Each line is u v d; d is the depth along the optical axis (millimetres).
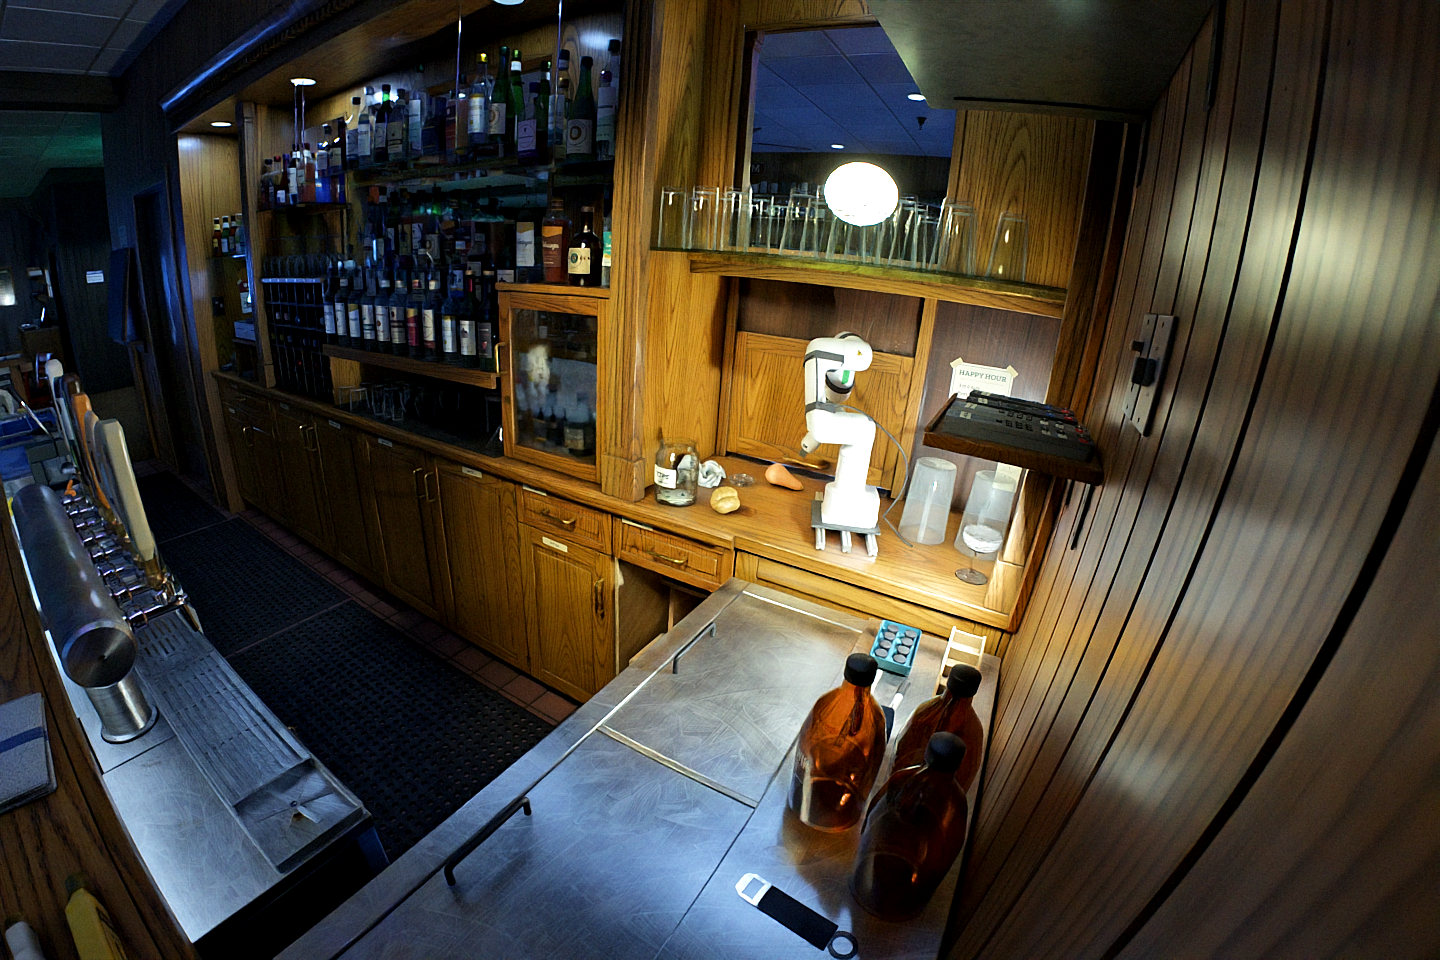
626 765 897
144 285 3289
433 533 2189
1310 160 213
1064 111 759
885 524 1583
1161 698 293
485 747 1903
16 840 376
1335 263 186
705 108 1439
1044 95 711
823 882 704
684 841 771
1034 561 1052
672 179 1432
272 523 3282
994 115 1122
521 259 1635
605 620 1825
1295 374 216
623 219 1347
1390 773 105
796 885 699
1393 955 80
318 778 872
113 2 1888
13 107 2429
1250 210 294
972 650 1183
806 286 1745
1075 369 977
